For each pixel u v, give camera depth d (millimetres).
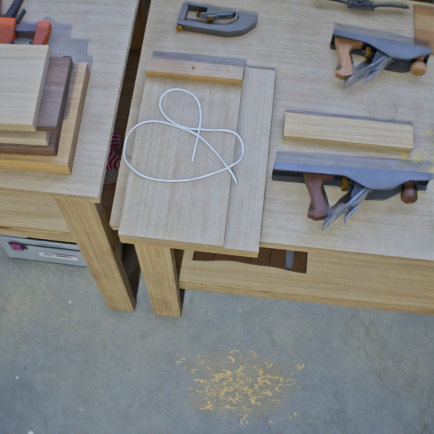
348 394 2399
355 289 2216
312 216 1613
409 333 2470
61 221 1955
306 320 2490
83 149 1551
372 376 2419
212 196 1641
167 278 2086
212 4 1863
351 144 1705
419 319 2486
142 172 1663
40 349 2458
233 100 1727
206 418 2376
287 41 1821
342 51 1761
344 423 2365
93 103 1590
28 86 1434
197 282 2228
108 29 1659
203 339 2469
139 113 1716
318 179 1641
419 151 1713
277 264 2243
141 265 2003
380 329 2476
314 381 2416
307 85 1776
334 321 2488
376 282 2223
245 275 2234
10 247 2452
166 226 1617
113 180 1985
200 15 1832
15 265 2563
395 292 2212
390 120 1742
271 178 1689
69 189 1519
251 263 2244
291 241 1635
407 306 2210
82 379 2422
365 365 2433
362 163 1702
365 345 2457
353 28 1836
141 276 2548
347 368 2430
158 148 1684
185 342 2466
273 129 1733
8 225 1957
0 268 2559
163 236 1609
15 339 2470
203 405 2391
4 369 2433
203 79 1734
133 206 1634
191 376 2425
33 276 2549
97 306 2511
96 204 1658
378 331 2474
